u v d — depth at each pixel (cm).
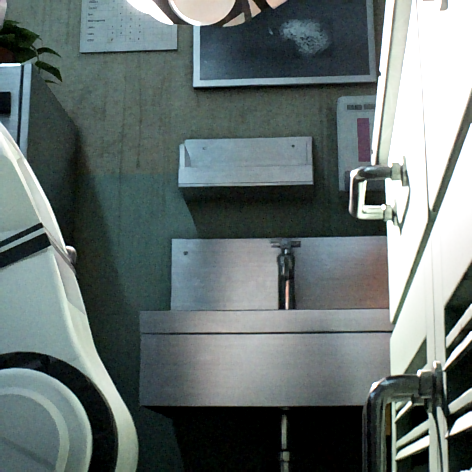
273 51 245.0
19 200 92.6
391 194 103.7
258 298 228.2
